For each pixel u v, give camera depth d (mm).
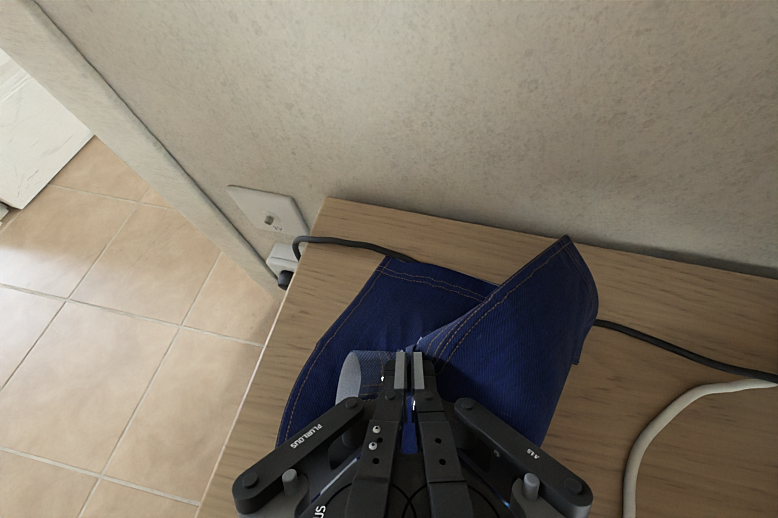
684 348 241
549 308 188
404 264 262
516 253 276
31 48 220
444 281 254
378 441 117
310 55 192
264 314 786
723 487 202
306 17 173
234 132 269
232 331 767
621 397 225
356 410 137
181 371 725
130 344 751
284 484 106
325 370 204
